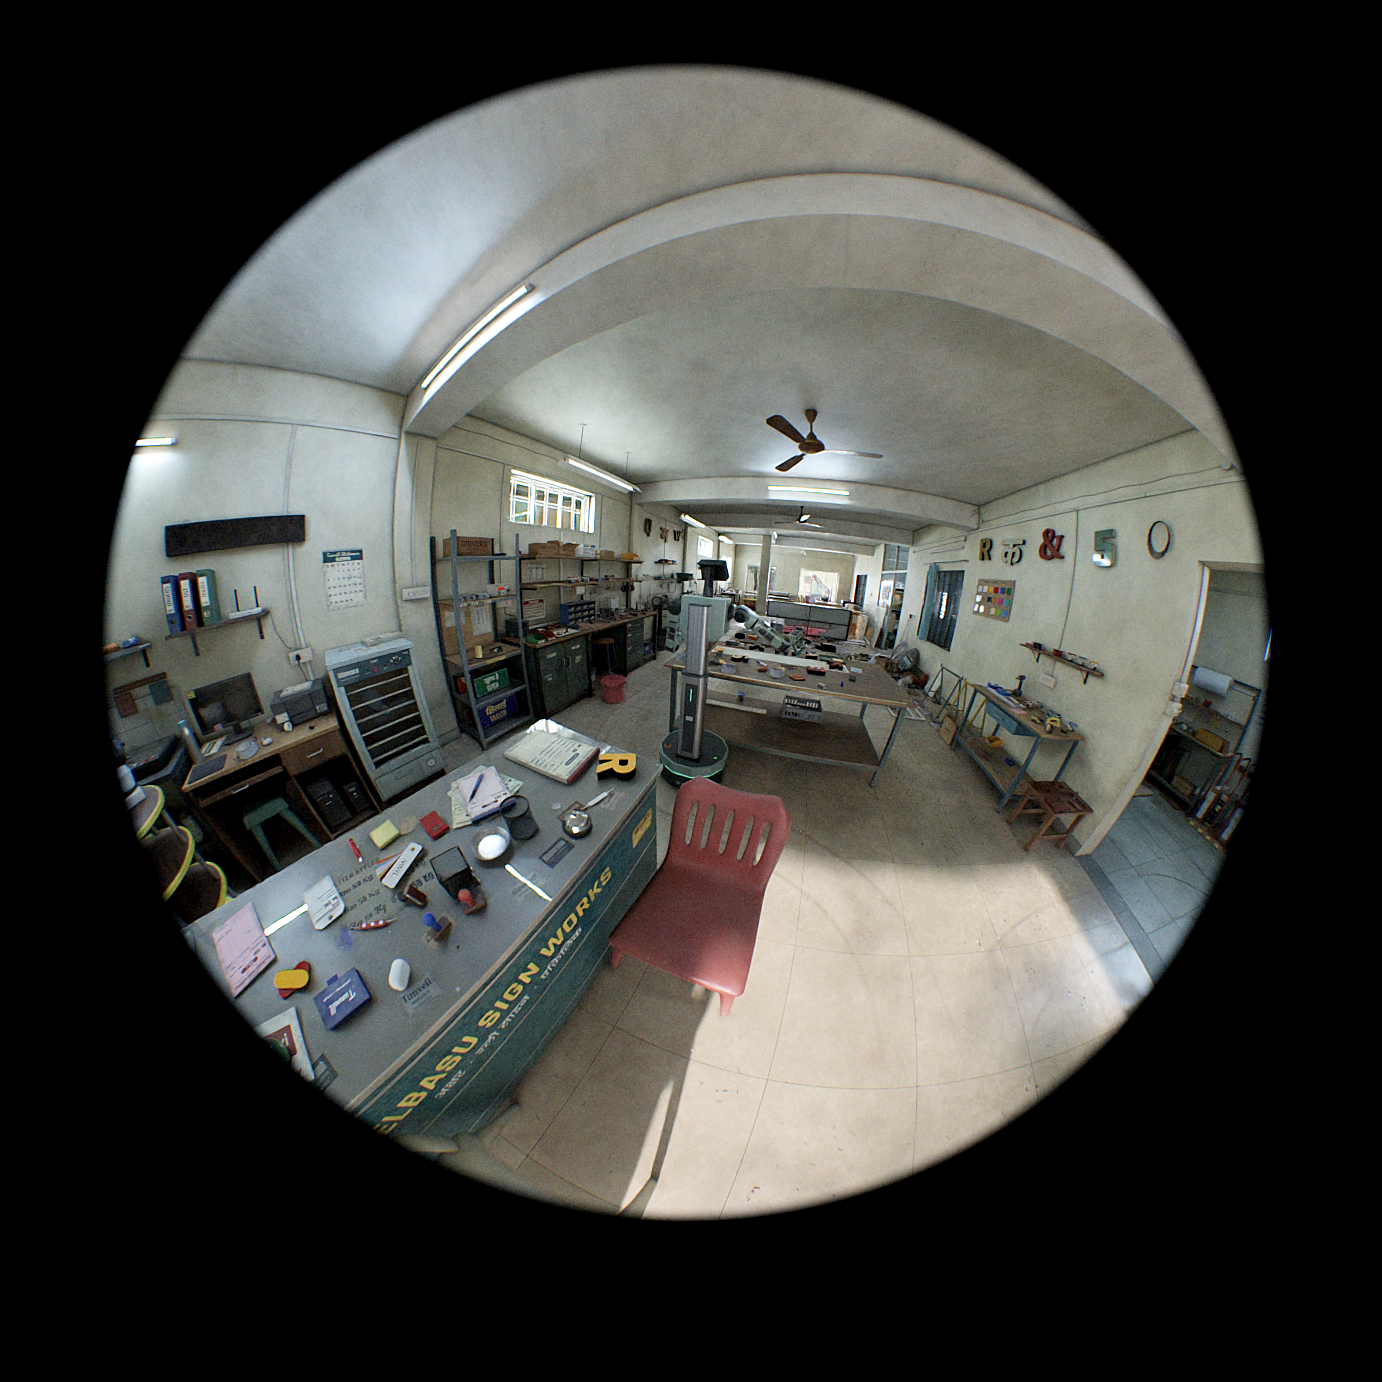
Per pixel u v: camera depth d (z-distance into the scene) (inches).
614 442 101.69
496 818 23.32
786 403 65.10
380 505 46.20
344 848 11.51
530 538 103.93
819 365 44.75
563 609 121.43
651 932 24.04
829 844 52.13
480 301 21.46
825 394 56.11
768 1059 11.47
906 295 17.36
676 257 15.44
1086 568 33.67
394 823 17.43
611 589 166.80
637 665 168.70
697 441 100.53
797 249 12.12
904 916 29.89
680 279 19.25
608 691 119.33
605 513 147.19
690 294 22.08
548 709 100.07
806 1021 16.31
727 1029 16.78
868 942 27.19
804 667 88.77
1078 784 28.11
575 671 113.27
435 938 9.02
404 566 56.40
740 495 143.13
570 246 15.53
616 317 26.39
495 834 21.03
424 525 59.36
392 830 16.17
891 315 23.11
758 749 82.33
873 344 32.39
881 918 31.14
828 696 70.73
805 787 73.12
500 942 11.24
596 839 23.65
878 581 278.45
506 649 88.34
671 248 13.99
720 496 147.33
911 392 42.78
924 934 24.66
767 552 283.24
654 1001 21.19
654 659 184.78
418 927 9.34
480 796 24.94
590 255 15.73
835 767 81.39
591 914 23.17
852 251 10.15
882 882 39.06
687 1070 10.68
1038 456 37.02
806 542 331.65
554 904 16.40
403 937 7.91
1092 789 22.72
